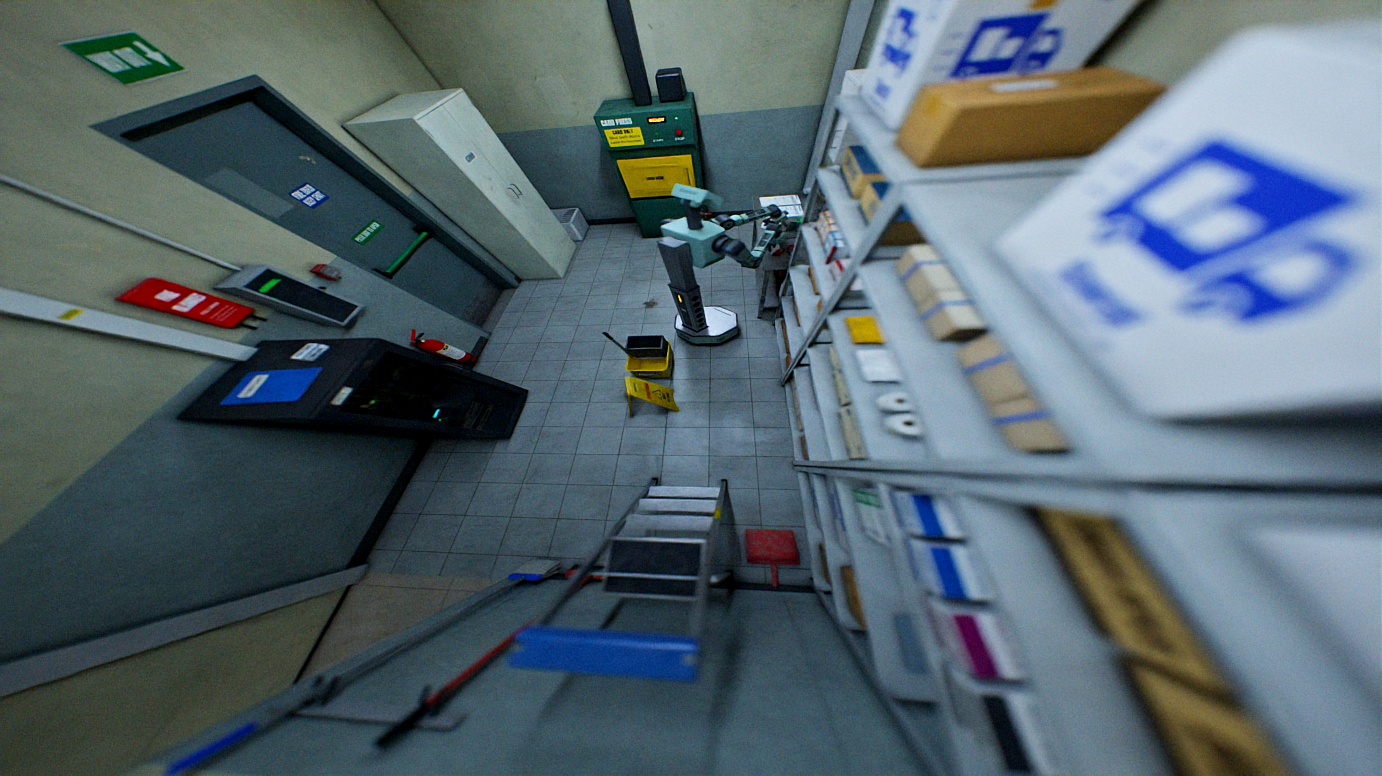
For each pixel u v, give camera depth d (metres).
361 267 1.993
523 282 3.505
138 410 1.227
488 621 1.280
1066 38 0.661
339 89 1.908
